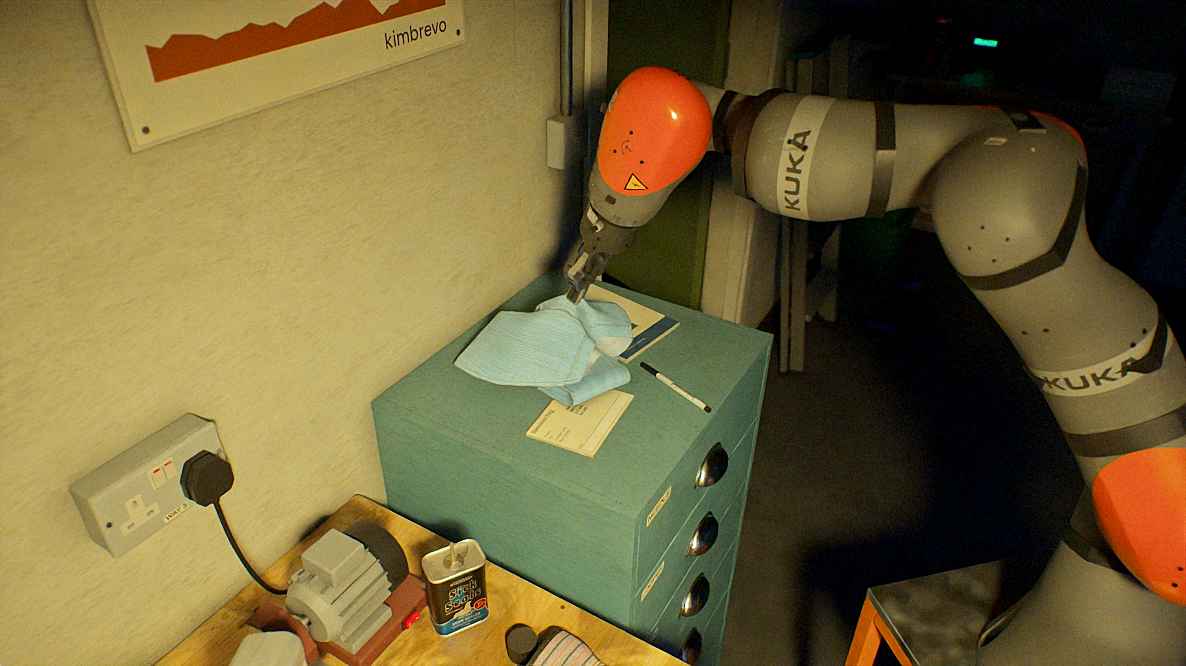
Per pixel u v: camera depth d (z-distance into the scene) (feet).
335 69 3.149
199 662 3.264
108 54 2.401
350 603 3.122
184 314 2.909
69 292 2.528
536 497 3.609
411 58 3.490
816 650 6.571
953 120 2.754
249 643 2.557
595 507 3.425
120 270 2.652
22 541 2.633
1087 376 2.683
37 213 2.378
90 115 2.427
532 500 3.635
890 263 10.374
